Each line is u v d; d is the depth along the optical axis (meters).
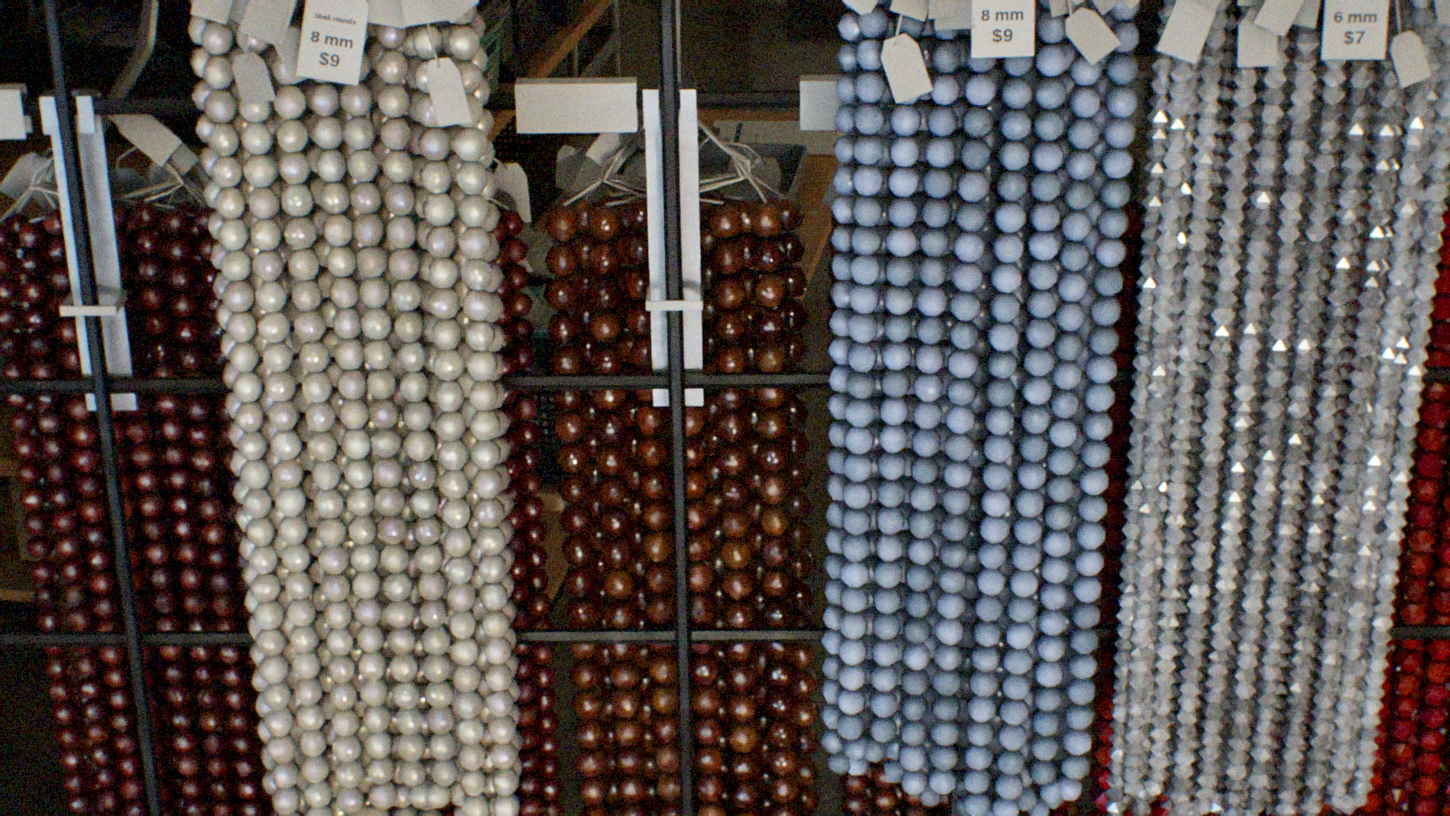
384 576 0.632
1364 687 0.639
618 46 5.593
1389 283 0.589
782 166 4.632
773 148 4.623
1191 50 0.561
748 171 0.645
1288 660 0.642
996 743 0.645
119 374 0.645
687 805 0.686
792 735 0.699
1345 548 0.616
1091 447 0.603
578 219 0.648
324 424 0.601
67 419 0.686
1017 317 0.595
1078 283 0.584
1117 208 0.580
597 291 0.649
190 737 0.706
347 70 0.557
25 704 3.840
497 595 0.620
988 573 0.617
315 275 0.586
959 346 0.590
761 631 0.669
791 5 7.760
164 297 0.656
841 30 0.569
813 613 4.069
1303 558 0.620
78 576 0.688
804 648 0.701
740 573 0.681
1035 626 0.631
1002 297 0.585
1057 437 0.600
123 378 0.643
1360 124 0.569
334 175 0.575
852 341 0.604
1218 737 0.642
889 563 0.622
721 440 0.672
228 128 0.571
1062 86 0.563
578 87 0.605
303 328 0.589
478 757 0.641
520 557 0.680
